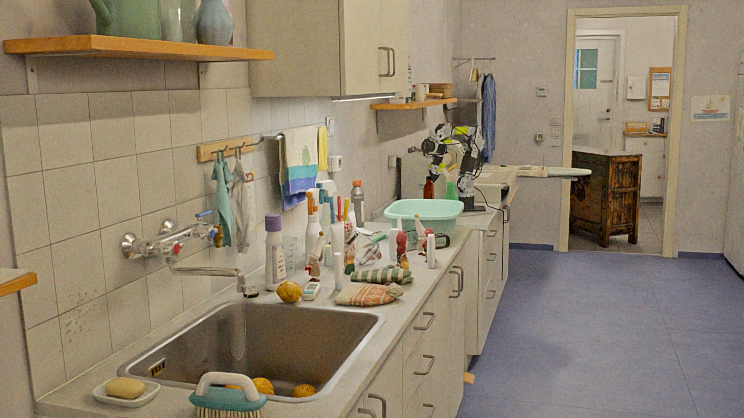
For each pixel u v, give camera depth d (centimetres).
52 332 132.4
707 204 548.1
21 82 123.2
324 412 123.6
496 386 330.5
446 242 248.2
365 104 330.6
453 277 256.1
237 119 203.5
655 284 490.2
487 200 391.6
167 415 122.9
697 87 534.0
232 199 196.0
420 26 440.0
